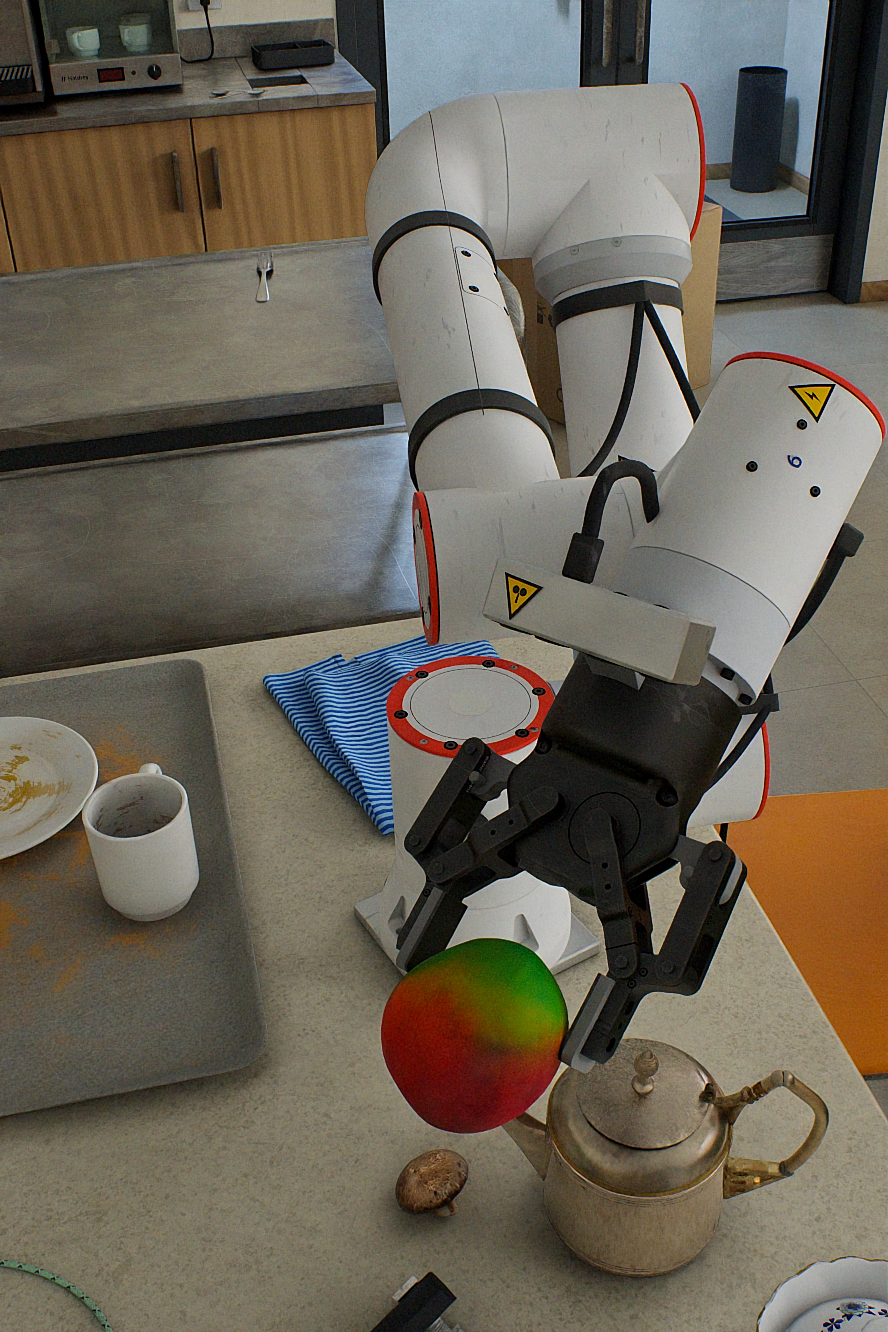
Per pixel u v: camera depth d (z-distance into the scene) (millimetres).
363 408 3594
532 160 889
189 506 2006
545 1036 503
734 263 4294
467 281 786
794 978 982
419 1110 526
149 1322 774
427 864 578
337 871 1097
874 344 4037
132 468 2125
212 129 3049
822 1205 824
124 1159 870
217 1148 876
